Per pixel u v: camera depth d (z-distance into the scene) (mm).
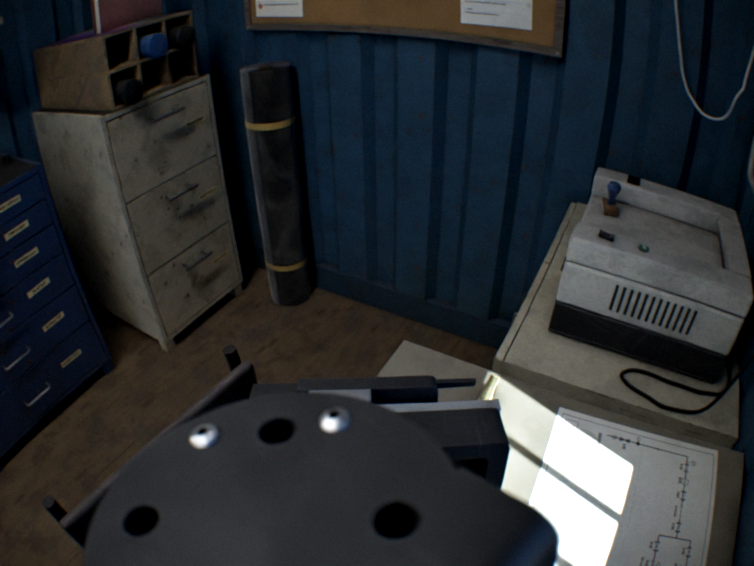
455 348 1944
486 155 1530
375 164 1800
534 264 1658
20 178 1253
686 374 823
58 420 1615
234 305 2170
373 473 73
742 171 1109
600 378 841
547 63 1302
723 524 538
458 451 165
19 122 1548
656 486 619
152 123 1516
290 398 91
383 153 1758
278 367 1871
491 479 173
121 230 1595
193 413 659
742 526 516
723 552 500
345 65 1591
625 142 1309
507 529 60
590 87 1245
